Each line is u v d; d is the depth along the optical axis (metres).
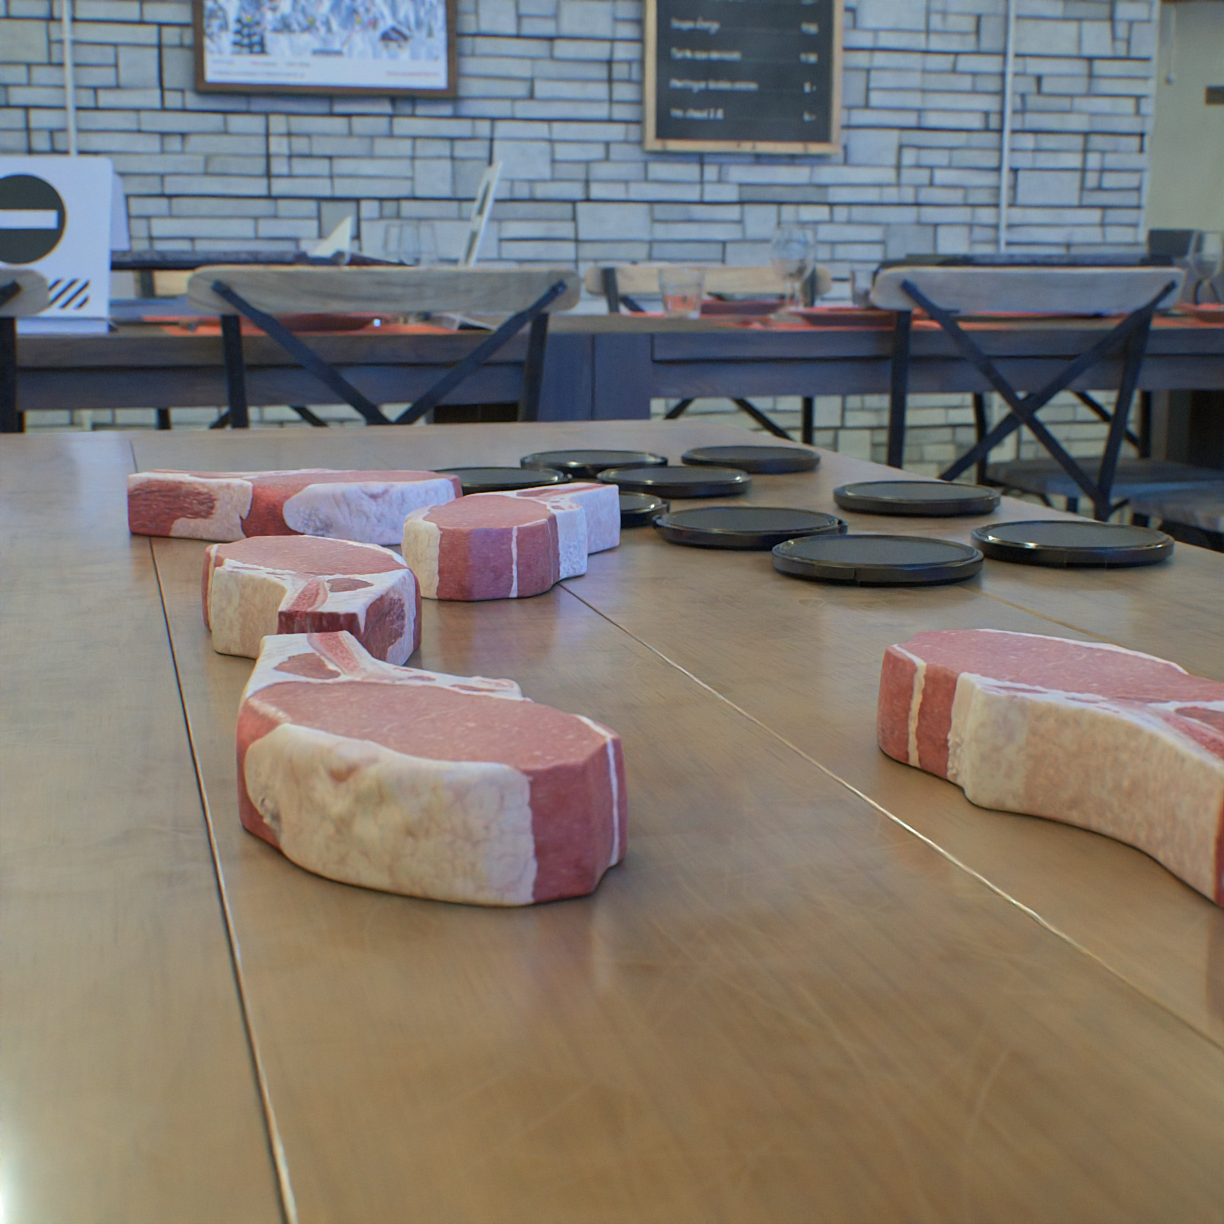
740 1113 0.276
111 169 2.564
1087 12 5.154
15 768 0.461
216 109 4.565
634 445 1.273
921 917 0.358
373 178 4.718
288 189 4.636
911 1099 0.281
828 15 4.917
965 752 0.433
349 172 4.676
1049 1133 0.270
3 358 2.269
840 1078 0.288
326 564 0.599
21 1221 0.244
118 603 0.683
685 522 0.840
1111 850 0.400
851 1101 0.280
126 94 4.497
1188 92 8.141
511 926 0.353
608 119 4.835
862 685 0.554
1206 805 0.365
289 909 0.362
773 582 0.732
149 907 0.363
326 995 0.320
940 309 2.675
